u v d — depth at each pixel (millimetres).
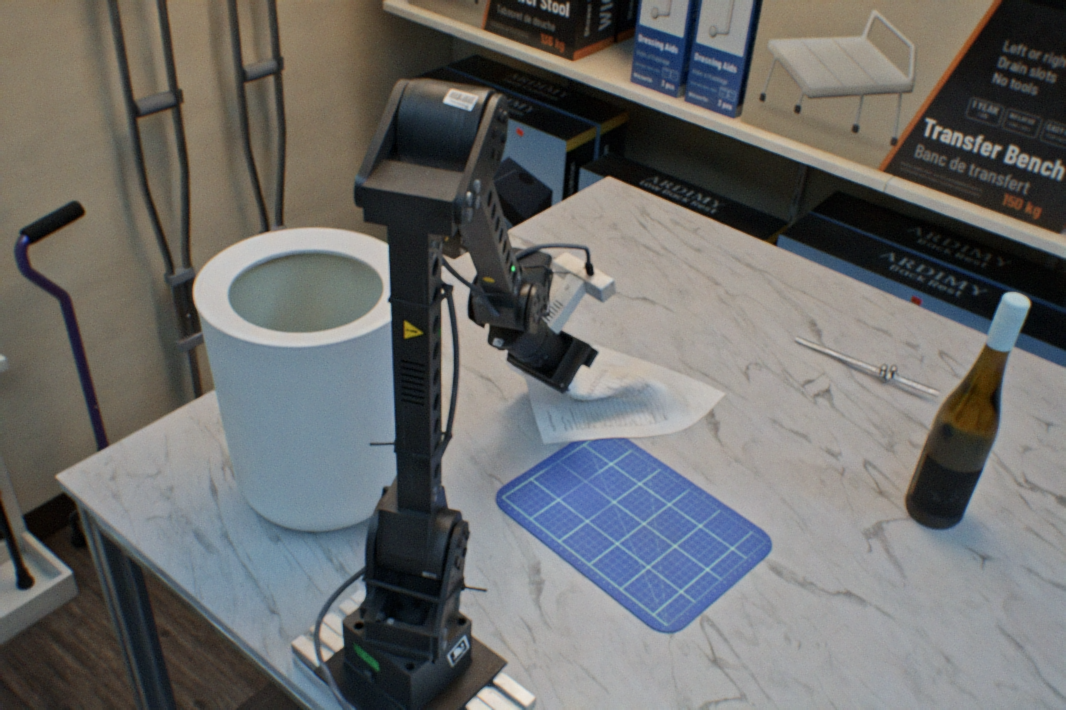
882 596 1220
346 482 1163
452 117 781
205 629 2196
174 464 1318
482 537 1253
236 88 2201
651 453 1395
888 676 1129
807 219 2009
